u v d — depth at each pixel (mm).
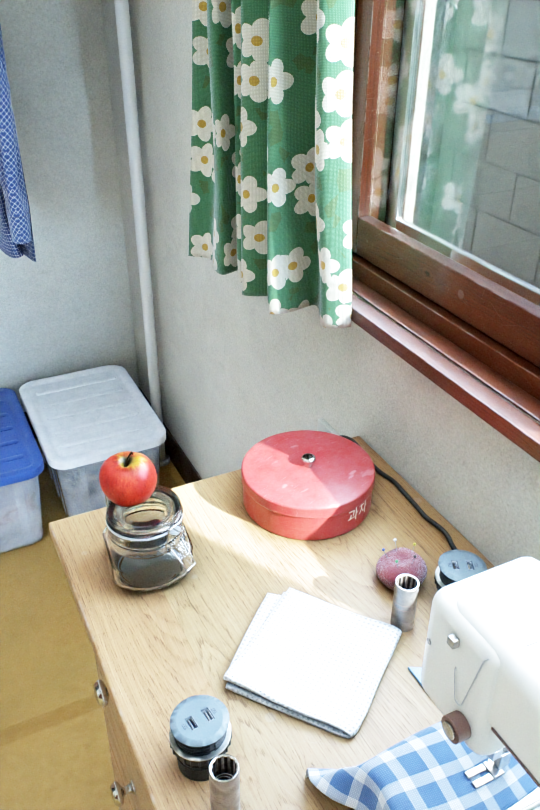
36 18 1967
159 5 1651
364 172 1179
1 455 2013
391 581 958
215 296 1750
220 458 1990
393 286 1145
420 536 1065
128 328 2496
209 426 2012
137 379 2602
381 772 685
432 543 1053
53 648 1803
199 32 1213
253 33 1047
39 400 2246
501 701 549
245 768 771
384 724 815
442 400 1047
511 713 542
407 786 675
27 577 1997
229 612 944
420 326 1087
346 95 987
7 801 1494
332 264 1106
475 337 1003
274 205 1115
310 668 860
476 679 565
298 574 1000
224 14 1131
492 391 948
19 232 1666
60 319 2378
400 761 694
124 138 2106
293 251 1166
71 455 2016
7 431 2108
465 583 600
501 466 966
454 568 931
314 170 1119
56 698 1689
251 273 1237
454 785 678
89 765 1557
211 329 1825
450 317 1052
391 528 1078
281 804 740
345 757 782
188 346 2018
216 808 710
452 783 679
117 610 945
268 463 1105
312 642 891
